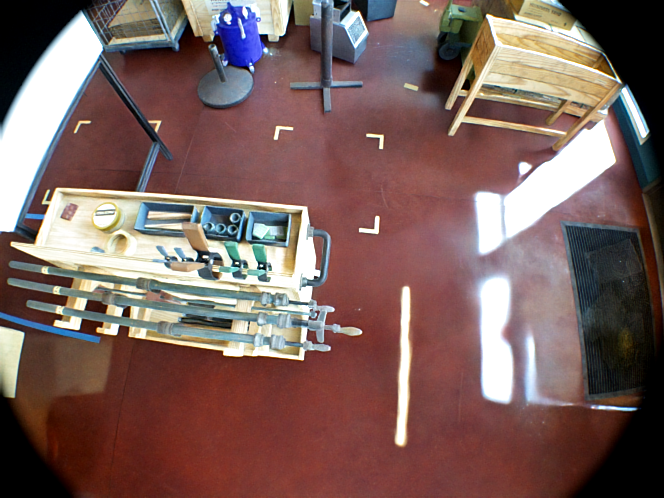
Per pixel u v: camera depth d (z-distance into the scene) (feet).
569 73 4.951
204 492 4.827
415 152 6.959
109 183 6.720
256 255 2.361
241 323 3.048
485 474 4.910
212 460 5.002
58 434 5.021
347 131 7.136
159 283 3.087
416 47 8.114
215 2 7.051
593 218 6.491
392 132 7.134
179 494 4.801
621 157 7.072
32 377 5.343
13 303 5.814
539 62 4.903
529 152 7.013
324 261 3.344
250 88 7.435
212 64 7.888
